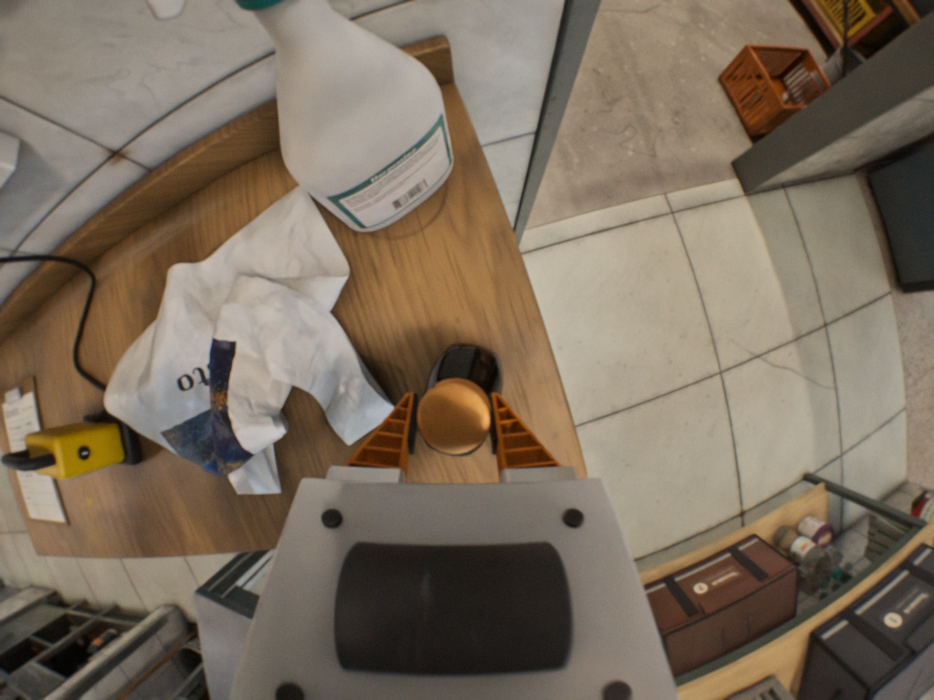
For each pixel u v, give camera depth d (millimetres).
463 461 292
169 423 269
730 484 1134
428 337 293
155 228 311
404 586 66
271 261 292
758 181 1018
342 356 289
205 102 222
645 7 1127
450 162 270
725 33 1103
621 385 1161
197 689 1110
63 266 289
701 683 544
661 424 1153
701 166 1130
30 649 831
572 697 54
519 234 955
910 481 1048
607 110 1151
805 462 1108
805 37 1063
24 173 165
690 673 597
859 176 1066
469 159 289
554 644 59
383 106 165
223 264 299
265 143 285
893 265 1058
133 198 263
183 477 311
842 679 375
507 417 168
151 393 255
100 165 218
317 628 67
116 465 319
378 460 143
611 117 1151
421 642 59
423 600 64
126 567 1320
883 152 829
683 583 953
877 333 1073
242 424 249
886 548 684
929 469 1033
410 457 295
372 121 169
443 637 59
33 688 522
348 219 255
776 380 1119
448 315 292
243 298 264
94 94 153
